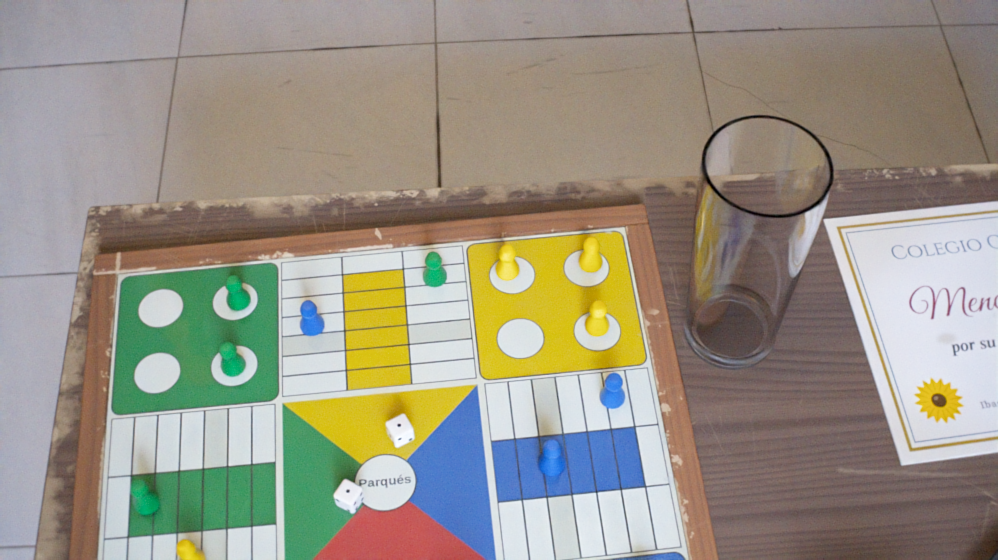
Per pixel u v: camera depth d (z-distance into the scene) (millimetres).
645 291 885
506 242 913
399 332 871
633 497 801
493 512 796
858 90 1584
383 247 909
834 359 870
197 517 794
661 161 1519
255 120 1562
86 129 1557
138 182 1508
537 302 884
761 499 812
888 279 905
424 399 842
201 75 1606
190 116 1567
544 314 878
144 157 1530
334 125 1556
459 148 1533
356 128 1552
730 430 840
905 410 845
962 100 1575
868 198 949
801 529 799
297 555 780
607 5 1671
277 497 802
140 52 1631
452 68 1608
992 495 810
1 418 1329
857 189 954
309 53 1626
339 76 1602
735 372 865
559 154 1526
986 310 889
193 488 806
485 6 1671
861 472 821
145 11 1675
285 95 1585
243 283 895
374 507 798
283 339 869
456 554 780
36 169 1522
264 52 1628
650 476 809
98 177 1514
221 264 904
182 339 869
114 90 1594
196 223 940
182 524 792
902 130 1546
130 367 857
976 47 1628
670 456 814
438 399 841
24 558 1239
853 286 902
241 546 783
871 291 899
